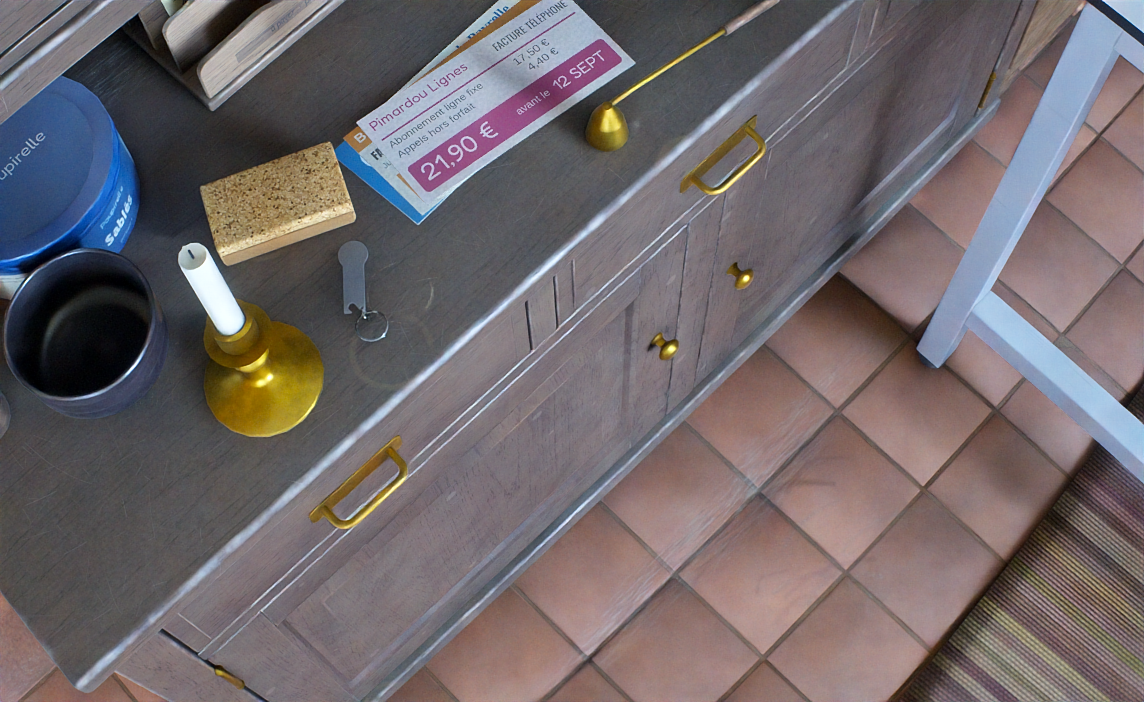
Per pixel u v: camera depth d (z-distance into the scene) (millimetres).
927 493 1923
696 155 1212
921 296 2038
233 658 1234
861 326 2022
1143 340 2000
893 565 1882
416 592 1541
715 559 1894
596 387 1503
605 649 1850
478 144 1113
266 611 1214
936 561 1882
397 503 1275
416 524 1368
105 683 1844
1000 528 1896
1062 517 1892
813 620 1856
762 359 2007
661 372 1657
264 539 1085
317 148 1085
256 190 1073
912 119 1733
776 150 1387
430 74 1140
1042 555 1872
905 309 2031
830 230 1845
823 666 1831
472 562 1630
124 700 1834
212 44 1143
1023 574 1862
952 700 1798
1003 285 2044
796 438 1959
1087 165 2119
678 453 1955
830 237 1847
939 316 1863
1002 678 1807
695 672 1834
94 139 1043
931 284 2046
